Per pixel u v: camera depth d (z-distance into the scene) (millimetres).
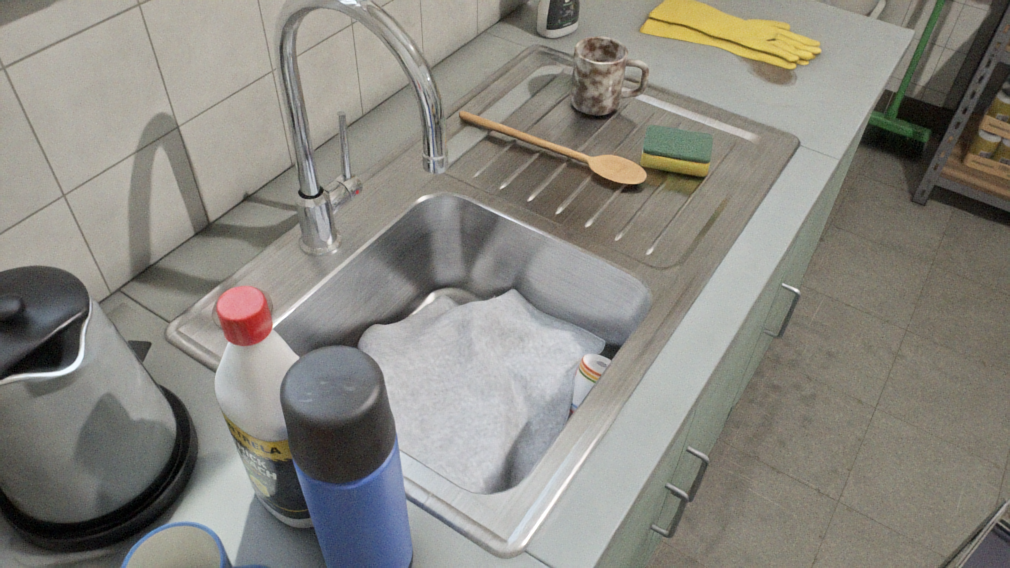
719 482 1737
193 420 802
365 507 566
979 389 1935
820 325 2070
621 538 951
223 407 621
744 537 1647
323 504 561
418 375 977
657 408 828
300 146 869
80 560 695
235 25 911
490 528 726
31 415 599
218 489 749
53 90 756
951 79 2571
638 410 826
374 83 1178
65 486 654
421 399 956
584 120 1202
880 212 2401
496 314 1030
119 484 683
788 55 1317
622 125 1195
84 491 665
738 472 1755
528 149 1146
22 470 635
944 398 1913
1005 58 2058
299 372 520
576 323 1071
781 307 1679
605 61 1216
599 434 800
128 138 851
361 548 607
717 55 1342
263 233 1000
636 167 1104
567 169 1116
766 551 1626
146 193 903
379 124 1173
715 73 1301
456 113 1194
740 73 1303
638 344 886
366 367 524
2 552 698
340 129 926
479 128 1173
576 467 772
